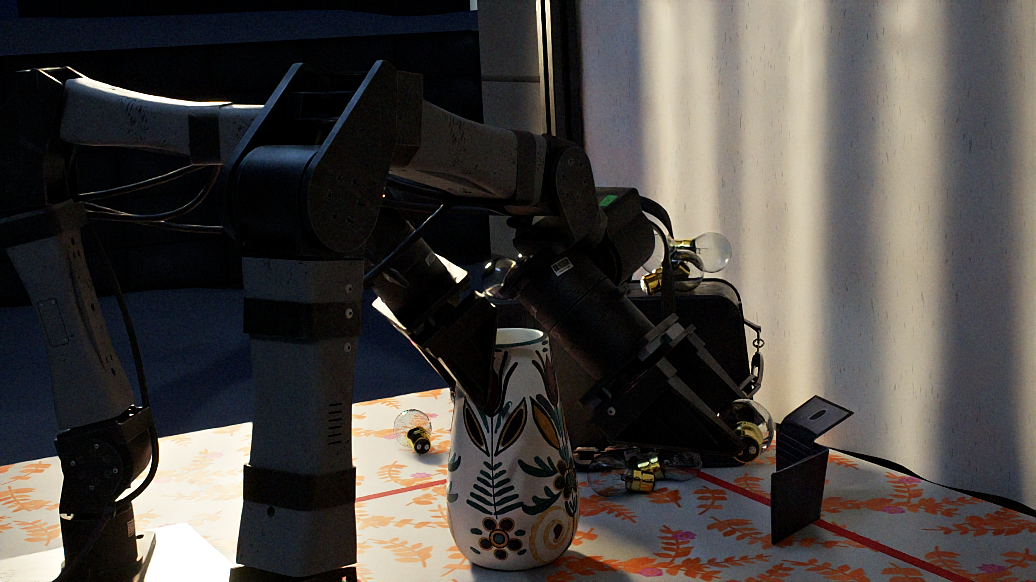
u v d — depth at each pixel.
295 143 0.968
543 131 2.100
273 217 0.901
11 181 1.272
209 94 6.240
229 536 1.511
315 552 0.914
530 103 2.528
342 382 0.924
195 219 6.284
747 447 1.102
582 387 1.650
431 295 1.301
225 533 1.521
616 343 1.126
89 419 1.311
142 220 1.373
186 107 1.264
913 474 1.777
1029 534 1.398
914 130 1.537
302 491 0.909
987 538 1.393
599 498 1.569
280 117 0.956
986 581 1.291
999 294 1.476
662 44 1.912
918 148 1.532
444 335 1.281
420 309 1.293
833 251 1.660
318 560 0.917
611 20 2.026
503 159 1.046
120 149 6.157
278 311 0.910
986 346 1.495
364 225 0.923
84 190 6.070
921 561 1.344
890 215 1.592
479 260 6.887
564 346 1.151
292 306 0.904
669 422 1.113
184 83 6.187
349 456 0.934
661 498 1.558
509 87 2.592
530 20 2.490
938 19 1.486
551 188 1.096
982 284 1.488
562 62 2.070
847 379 1.673
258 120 0.946
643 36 1.960
